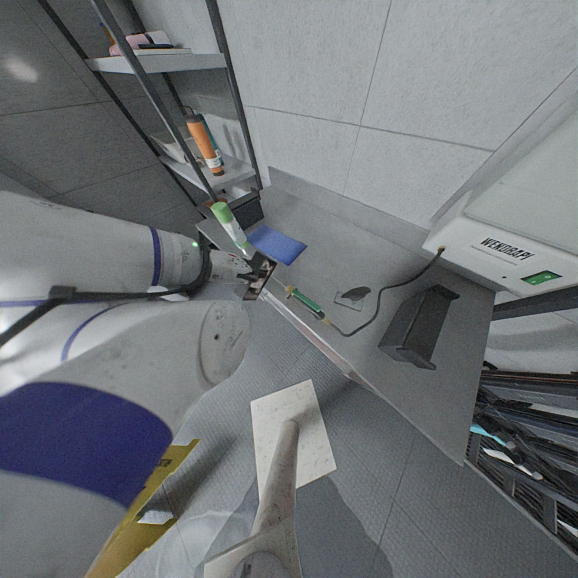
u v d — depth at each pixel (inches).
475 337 15.46
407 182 17.32
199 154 36.95
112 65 19.69
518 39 8.87
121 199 40.47
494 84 10.23
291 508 17.56
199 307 5.48
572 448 27.68
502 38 9.13
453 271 19.93
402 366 14.18
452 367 14.05
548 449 18.41
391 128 15.16
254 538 12.55
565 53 8.33
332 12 12.74
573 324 15.88
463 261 13.49
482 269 12.91
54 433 2.19
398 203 19.50
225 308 5.66
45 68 25.23
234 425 37.39
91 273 5.48
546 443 18.98
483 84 10.49
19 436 2.04
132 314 5.17
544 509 27.80
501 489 28.63
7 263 4.31
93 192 36.37
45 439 2.12
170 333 4.35
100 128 32.16
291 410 38.36
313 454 34.06
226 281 11.28
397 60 12.19
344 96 15.92
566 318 15.98
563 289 14.46
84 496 2.12
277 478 20.24
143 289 7.34
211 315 5.10
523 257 10.68
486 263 12.43
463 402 12.64
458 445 11.27
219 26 18.96
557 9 7.82
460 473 32.38
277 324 51.16
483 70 10.16
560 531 28.11
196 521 29.70
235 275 11.53
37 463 1.97
